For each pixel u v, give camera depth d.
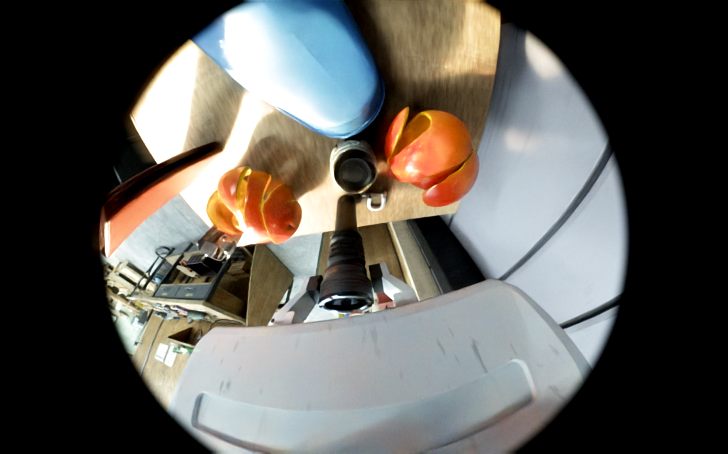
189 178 0.107
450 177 0.099
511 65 0.107
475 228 0.299
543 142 0.117
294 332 0.060
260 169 0.144
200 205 0.158
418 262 0.629
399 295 0.078
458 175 0.098
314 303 0.103
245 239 0.219
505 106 0.151
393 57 0.085
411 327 0.054
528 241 0.172
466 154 0.088
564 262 0.116
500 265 0.236
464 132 0.086
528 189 0.160
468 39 0.067
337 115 0.085
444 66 0.089
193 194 0.144
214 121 0.096
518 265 0.204
